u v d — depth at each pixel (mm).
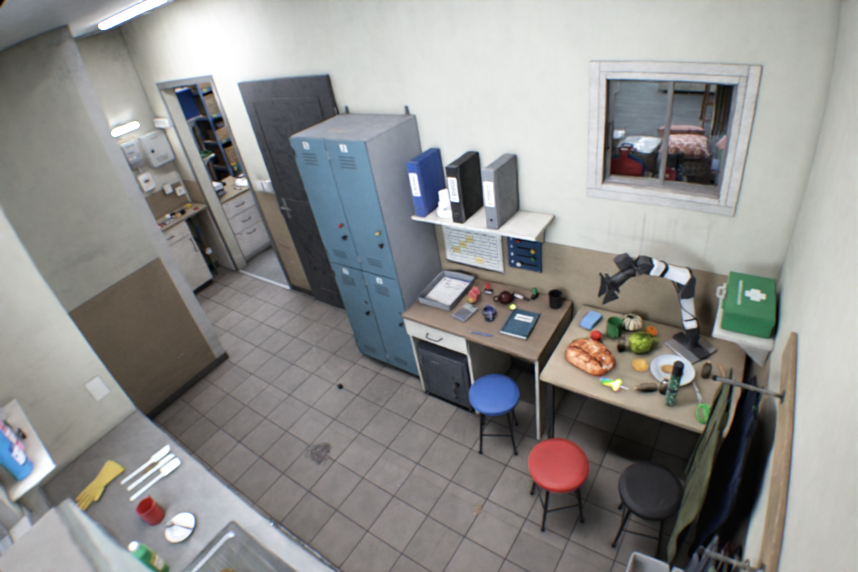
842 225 1012
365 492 2682
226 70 3319
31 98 2291
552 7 1870
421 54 2354
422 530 2441
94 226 2789
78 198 2667
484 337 2558
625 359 2269
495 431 2908
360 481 2750
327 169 2580
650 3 1656
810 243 1380
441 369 2997
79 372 1967
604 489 2475
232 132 3729
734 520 1416
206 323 3667
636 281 2401
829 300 999
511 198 2443
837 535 566
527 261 2723
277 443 3074
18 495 1304
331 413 3232
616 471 2553
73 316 2786
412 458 2833
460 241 2943
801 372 1110
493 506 2498
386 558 2337
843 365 784
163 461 1924
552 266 2659
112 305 2997
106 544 474
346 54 2622
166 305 3342
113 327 3031
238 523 1649
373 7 2344
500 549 2295
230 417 3331
